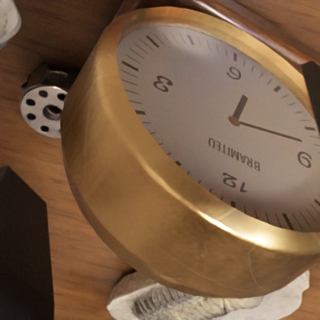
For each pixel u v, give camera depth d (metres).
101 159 0.139
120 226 0.141
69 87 0.219
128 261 0.151
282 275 0.148
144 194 0.133
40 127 0.232
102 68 0.143
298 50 0.202
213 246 0.134
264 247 0.133
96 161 0.140
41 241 0.084
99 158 0.139
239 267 0.139
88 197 0.145
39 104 0.223
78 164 0.146
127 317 0.320
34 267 0.081
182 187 0.129
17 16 0.179
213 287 0.146
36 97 0.221
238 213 0.130
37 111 0.226
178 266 0.141
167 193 0.129
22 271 0.078
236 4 0.198
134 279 0.308
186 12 0.182
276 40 0.198
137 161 0.131
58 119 0.228
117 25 0.157
